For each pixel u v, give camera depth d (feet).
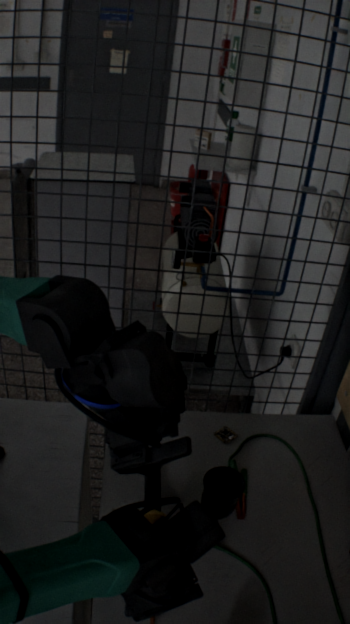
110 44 12.759
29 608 1.112
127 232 7.075
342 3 3.961
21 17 12.108
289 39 5.789
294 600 2.186
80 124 14.019
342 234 3.871
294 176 5.516
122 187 6.715
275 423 3.347
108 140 14.336
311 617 2.097
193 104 13.833
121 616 2.041
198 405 7.172
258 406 6.397
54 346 1.494
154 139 14.384
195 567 2.335
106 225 6.995
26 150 14.341
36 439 3.123
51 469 2.928
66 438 3.172
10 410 3.312
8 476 2.822
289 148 5.754
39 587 1.108
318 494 2.825
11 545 2.408
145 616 1.798
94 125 14.061
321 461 3.066
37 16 12.137
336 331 3.566
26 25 12.255
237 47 6.937
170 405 1.501
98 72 13.194
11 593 1.044
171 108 13.879
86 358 1.518
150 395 1.439
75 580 1.195
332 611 2.126
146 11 12.276
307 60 5.071
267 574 2.323
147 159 14.716
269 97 6.840
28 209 7.215
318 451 3.143
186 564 1.926
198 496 2.753
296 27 5.479
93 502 5.492
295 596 2.207
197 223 5.957
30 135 14.093
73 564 1.227
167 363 1.514
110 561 1.296
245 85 6.967
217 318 5.801
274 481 2.898
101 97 13.608
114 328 1.699
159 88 13.543
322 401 3.893
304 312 4.922
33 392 6.971
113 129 14.159
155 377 1.454
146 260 10.884
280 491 2.832
